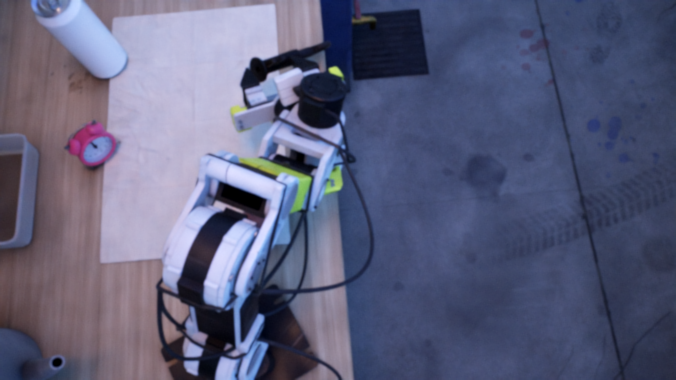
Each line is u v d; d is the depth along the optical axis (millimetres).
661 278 1696
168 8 949
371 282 1699
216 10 946
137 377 765
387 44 1950
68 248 822
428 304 1677
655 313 1664
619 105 1876
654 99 1882
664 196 1776
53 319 790
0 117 888
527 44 1951
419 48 1944
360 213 1766
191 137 874
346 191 1789
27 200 817
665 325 1653
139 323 787
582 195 1779
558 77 1910
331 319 787
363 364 1625
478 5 2002
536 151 1827
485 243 1733
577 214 1760
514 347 1637
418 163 1817
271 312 713
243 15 943
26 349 741
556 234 1740
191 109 889
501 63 1929
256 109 757
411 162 1818
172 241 465
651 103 1877
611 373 1612
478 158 1821
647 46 1945
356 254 1726
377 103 1885
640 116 1863
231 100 894
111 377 765
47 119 886
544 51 1942
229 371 612
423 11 1996
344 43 1599
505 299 1680
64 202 844
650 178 1795
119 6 951
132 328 785
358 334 1651
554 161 1815
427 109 1877
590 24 1974
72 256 818
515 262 1714
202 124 881
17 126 883
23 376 714
